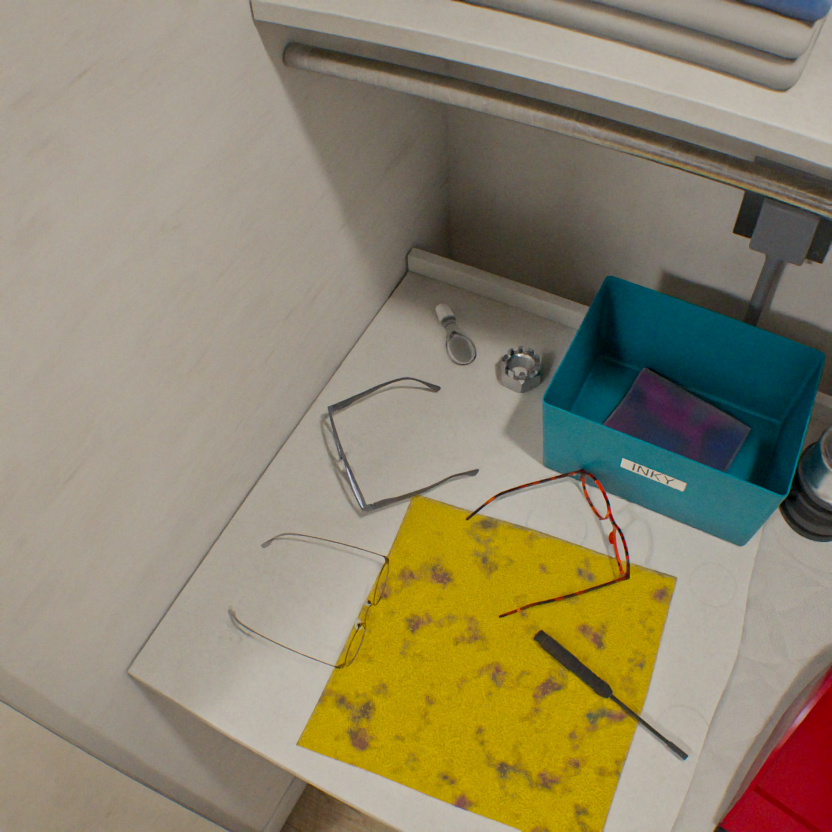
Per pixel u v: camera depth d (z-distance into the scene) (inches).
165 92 22.60
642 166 37.87
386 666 31.96
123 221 23.21
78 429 24.79
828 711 29.57
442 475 36.85
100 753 32.74
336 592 33.93
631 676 31.12
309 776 29.69
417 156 39.91
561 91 36.80
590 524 35.08
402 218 41.13
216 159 26.02
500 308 42.26
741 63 19.74
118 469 27.45
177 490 31.43
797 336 40.92
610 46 21.32
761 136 19.61
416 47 22.69
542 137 39.44
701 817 27.90
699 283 41.66
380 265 40.88
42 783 25.93
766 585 32.89
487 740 30.06
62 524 25.65
